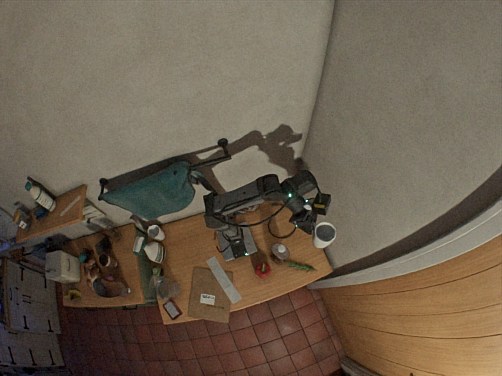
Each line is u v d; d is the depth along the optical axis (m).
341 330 1.090
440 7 0.117
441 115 0.238
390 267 0.463
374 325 0.670
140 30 0.287
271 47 0.456
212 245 0.970
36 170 0.366
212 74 0.470
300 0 0.345
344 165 0.639
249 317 1.320
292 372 0.993
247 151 0.797
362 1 0.277
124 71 0.349
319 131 0.734
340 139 0.617
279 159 0.928
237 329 1.251
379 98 0.392
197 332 1.208
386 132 0.409
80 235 0.797
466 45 0.116
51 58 0.188
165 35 0.328
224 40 0.398
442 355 0.207
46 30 0.122
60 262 0.544
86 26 0.198
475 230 0.182
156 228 0.952
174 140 0.608
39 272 0.967
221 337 1.198
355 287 0.835
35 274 0.854
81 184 0.547
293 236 1.004
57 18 0.123
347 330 0.987
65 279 0.552
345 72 0.471
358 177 0.578
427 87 0.247
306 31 0.434
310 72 0.567
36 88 0.206
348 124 0.550
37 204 0.461
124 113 0.443
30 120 0.246
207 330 1.230
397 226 0.439
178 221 1.044
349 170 0.618
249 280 0.866
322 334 1.200
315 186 0.543
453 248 0.238
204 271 0.881
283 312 1.344
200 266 0.899
